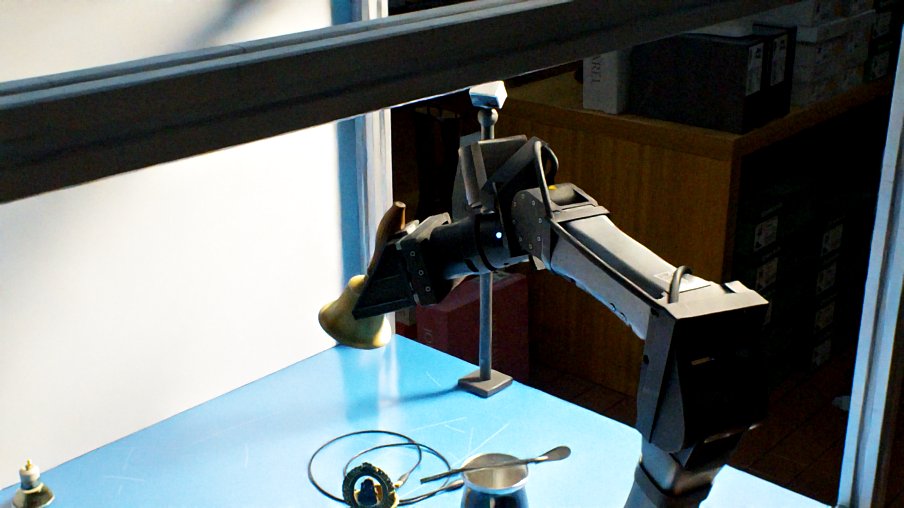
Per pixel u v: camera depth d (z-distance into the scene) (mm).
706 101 3005
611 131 3158
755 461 3050
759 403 952
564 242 1052
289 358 1836
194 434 1643
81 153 502
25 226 1449
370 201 1842
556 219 1055
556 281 3430
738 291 949
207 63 549
